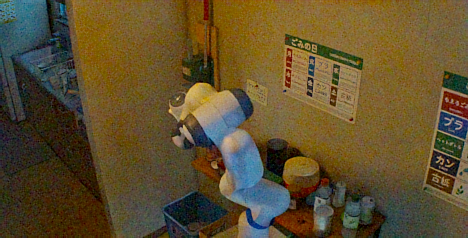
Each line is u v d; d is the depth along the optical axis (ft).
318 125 6.491
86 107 7.418
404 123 5.302
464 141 4.692
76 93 9.340
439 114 4.856
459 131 4.707
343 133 6.162
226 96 4.098
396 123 5.399
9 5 12.929
